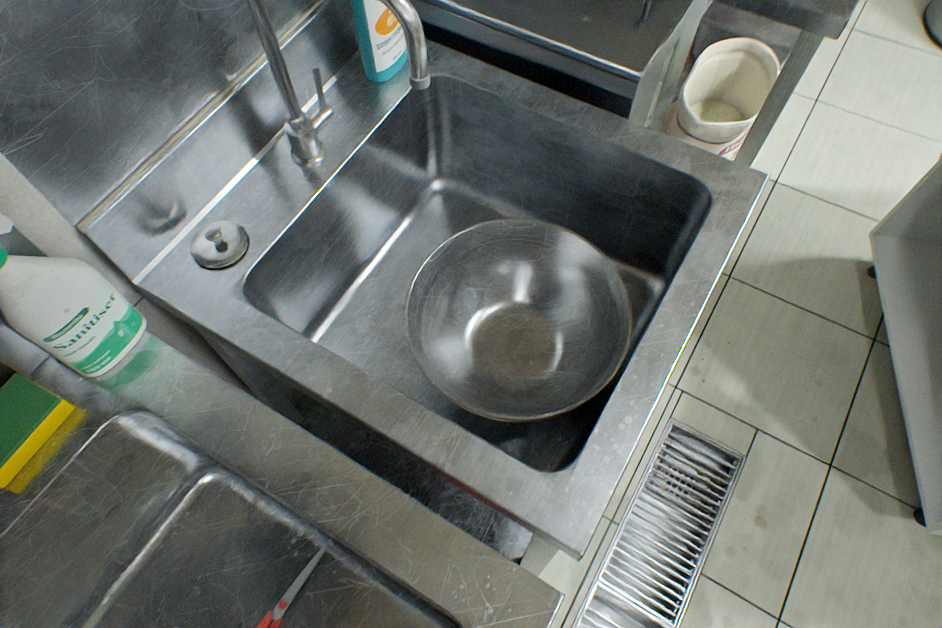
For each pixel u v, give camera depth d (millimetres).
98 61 701
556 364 1086
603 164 1019
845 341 1734
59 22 648
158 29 746
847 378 1684
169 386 790
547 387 1050
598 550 1497
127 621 922
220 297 860
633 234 1116
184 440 880
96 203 780
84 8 663
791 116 2121
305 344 823
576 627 1423
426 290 1057
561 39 988
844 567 1469
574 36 990
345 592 931
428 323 1058
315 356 815
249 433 758
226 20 825
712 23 1825
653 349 808
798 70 1215
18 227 709
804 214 1934
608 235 1156
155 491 929
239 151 935
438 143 1193
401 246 1216
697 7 1103
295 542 965
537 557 985
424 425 768
